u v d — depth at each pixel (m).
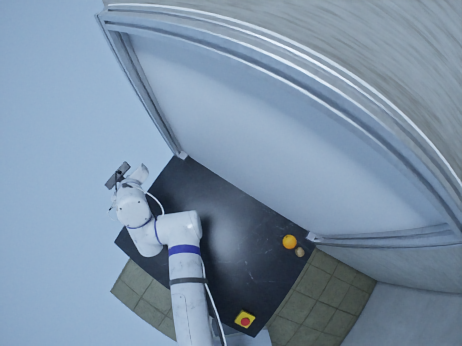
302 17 0.202
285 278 0.784
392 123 0.147
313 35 0.219
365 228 0.448
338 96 0.158
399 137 0.143
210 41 0.185
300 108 0.258
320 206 0.516
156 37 0.219
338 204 0.436
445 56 0.098
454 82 0.110
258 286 0.770
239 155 0.552
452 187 0.137
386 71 0.190
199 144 0.682
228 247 0.823
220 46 0.196
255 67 0.189
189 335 0.337
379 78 0.208
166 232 0.545
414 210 0.249
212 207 0.876
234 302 0.742
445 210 0.146
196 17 0.186
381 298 1.301
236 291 0.759
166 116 0.626
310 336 1.364
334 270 1.598
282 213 0.840
